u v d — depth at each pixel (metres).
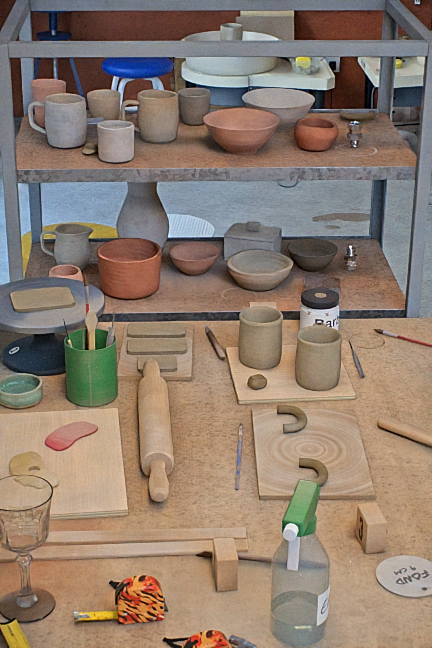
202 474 1.859
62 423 1.972
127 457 1.902
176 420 2.008
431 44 2.207
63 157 2.382
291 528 1.390
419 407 2.055
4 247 4.825
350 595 1.595
